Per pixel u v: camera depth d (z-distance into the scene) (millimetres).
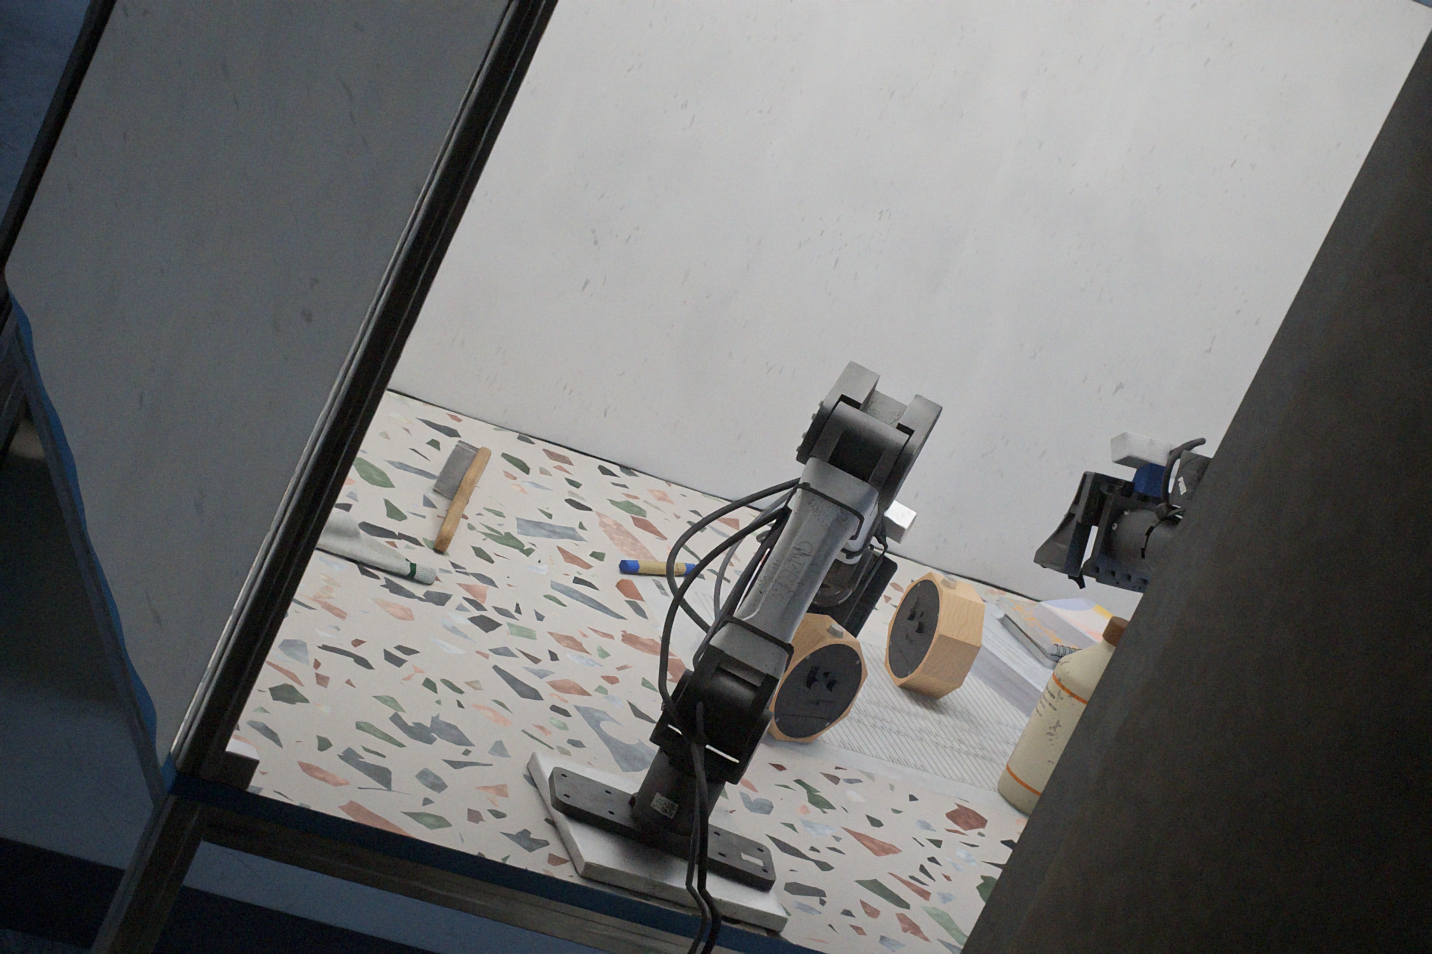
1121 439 4053
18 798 4511
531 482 4275
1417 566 2606
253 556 3223
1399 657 2596
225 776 3292
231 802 3301
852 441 3602
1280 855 2649
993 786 4050
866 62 4336
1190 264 4538
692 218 4361
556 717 3723
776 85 4325
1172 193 4498
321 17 3480
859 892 3659
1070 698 3982
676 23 4265
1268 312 4586
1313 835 2623
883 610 4392
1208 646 2796
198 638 3303
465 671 3729
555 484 4302
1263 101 4480
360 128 3296
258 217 3475
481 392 4373
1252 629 2754
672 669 3960
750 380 4450
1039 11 4368
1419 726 2556
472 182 3141
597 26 4245
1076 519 4069
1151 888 2773
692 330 4412
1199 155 4488
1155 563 4008
